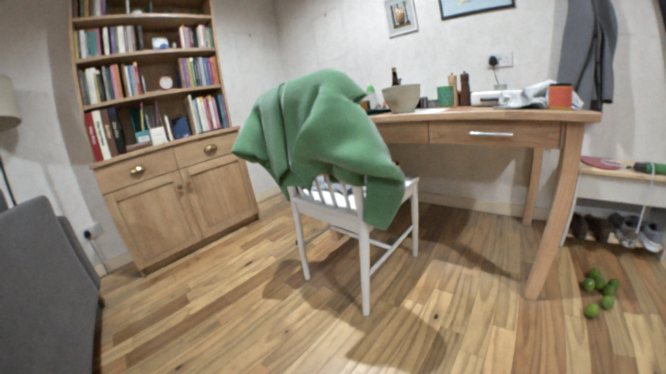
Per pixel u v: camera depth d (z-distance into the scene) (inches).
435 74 49.63
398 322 28.02
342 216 27.89
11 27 16.59
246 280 41.19
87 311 21.17
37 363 7.01
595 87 24.38
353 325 28.87
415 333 25.65
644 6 13.56
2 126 20.34
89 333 18.52
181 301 35.27
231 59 68.35
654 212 20.75
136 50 42.10
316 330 28.75
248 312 32.94
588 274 23.03
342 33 62.42
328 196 33.57
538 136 20.04
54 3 23.59
